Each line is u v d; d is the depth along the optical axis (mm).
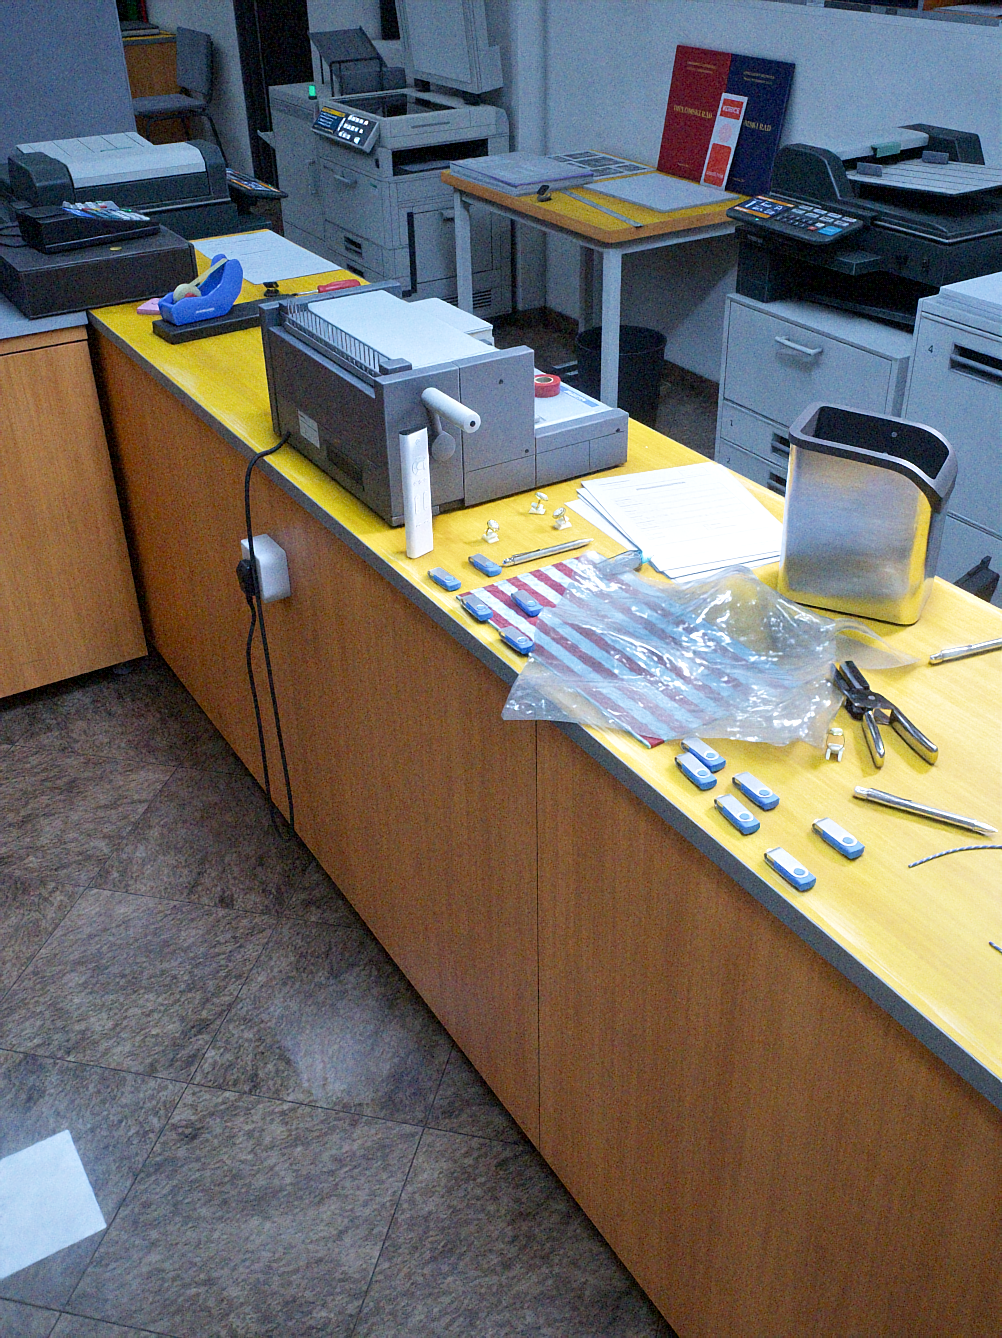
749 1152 1398
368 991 2316
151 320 2653
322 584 2023
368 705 2006
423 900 2053
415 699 1834
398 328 1916
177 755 2928
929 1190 1144
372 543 1793
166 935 2445
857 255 3051
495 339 5325
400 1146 2041
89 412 2830
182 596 2803
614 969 1546
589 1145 1769
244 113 7291
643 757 1364
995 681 1474
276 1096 2126
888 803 1283
